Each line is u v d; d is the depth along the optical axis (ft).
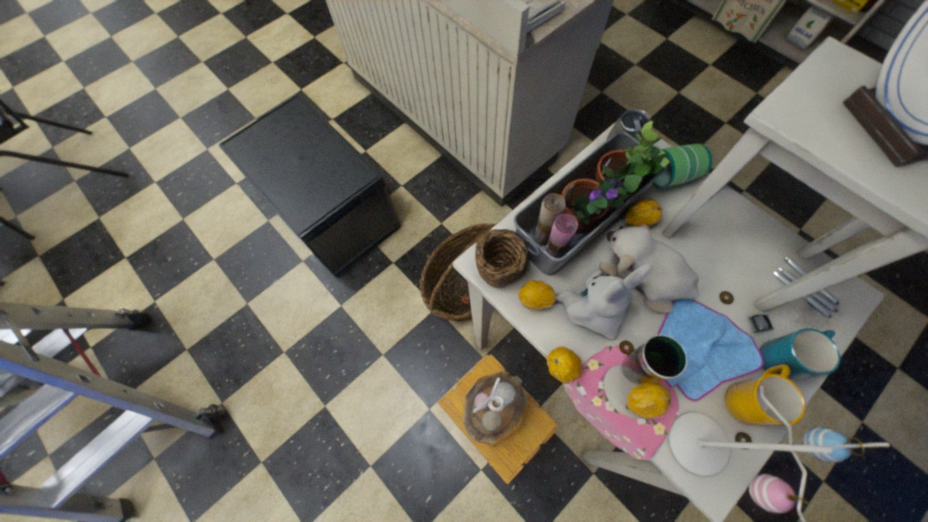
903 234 1.788
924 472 4.983
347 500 4.979
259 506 4.972
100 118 7.422
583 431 5.233
